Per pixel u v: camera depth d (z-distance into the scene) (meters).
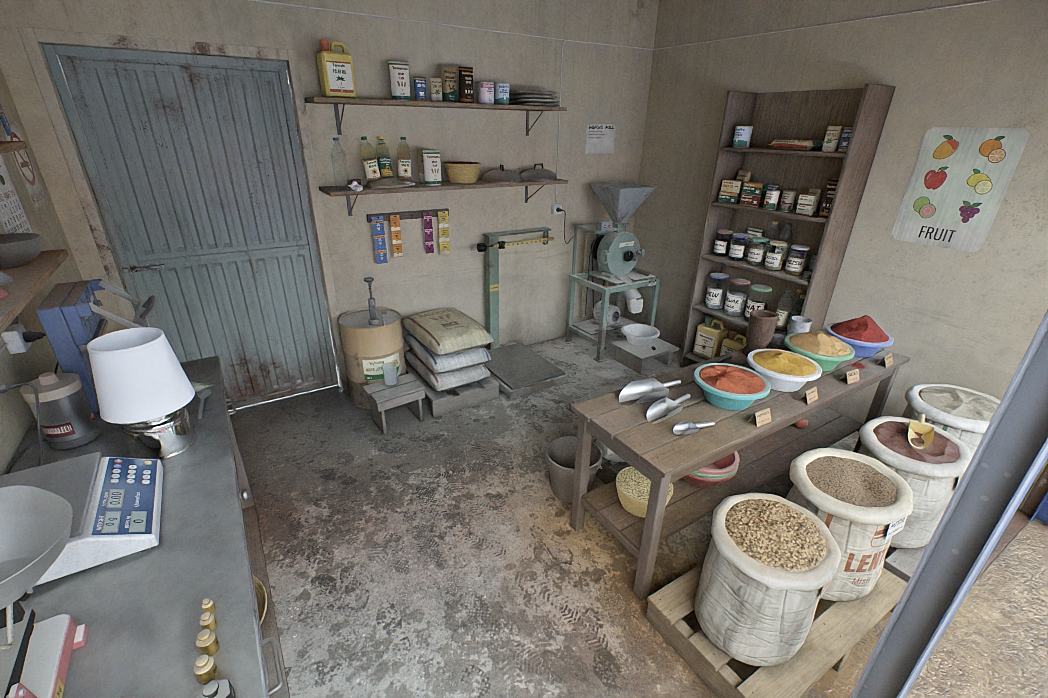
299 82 2.627
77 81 2.237
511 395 3.276
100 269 2.478
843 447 2.894
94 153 2.356
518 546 2.176
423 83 2.831
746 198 3.115
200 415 1.541
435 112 3.060
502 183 3.172
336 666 1.684
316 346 3.313
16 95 2.109
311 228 2.993
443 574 2.034
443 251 3.391
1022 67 2.138
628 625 1.839
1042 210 2.180
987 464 1.021
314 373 3.365
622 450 1.836
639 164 4.090
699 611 1.675
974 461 1.001
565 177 3.750
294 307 3.142
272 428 2.983
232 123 2.620
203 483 1.265
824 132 2.849
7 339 1.479
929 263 2.570
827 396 2.114
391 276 3.307
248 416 3.100
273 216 2.877
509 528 2.272
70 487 1.087
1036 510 2.339
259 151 2.721
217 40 2.389
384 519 2.312
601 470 2.562
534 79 3.324
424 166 2.940
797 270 2.955
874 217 2.737
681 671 1.686
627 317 4.640
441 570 2.053
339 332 3.259
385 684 1.632
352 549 2.146
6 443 1.349
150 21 2.242
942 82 2.371
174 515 1.161
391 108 2.917
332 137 2.809
